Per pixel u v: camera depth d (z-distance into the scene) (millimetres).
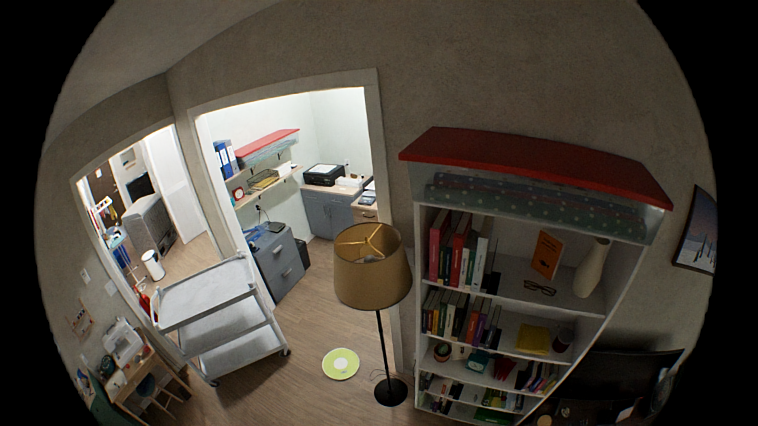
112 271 1463
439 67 860
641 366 764
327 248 3708
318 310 2808
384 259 1050
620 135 644
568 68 640
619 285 663
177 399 1722
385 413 1812
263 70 1190
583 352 818
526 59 701
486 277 988
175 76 1547
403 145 1096
